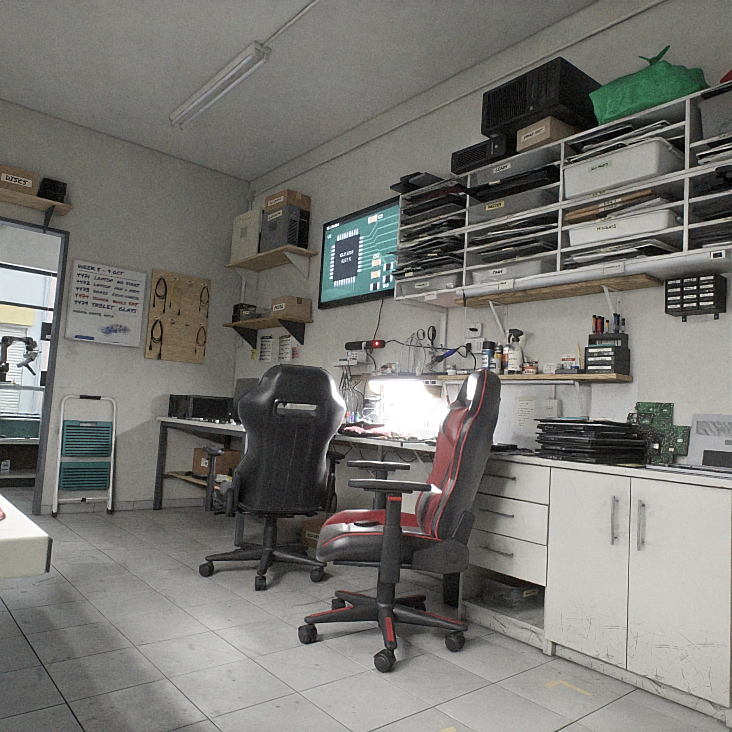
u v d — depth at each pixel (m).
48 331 7.151
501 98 2.715
